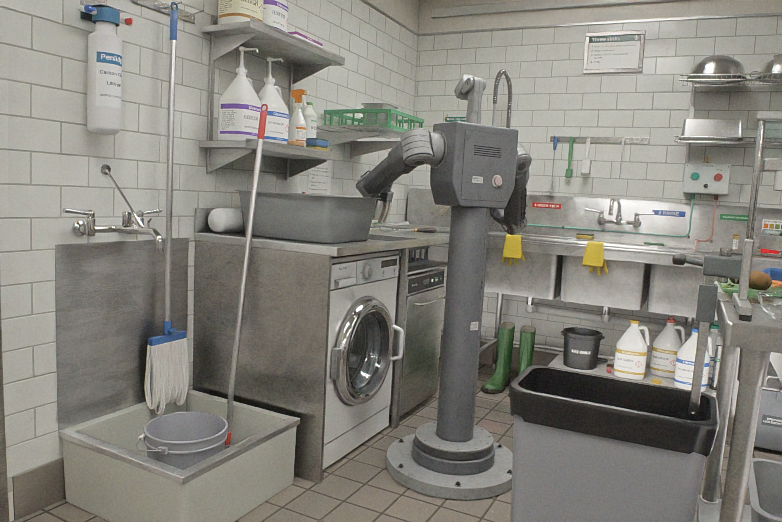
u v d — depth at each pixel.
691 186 3.327
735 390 2.790
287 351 2.273
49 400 1.939
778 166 1.127
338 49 3.250
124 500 1.848
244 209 2.406
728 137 3.041
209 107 2.433
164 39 2.208
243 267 2.291
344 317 2.378
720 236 3.315
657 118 3.463
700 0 3.313
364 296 2.495
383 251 2.610
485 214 2.284
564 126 3.707
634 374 3.015
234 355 2.289
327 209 2.215
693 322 3.204
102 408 2.122
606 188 3.623
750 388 1.112
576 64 3.644
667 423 1.369
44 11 1.788
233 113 2.337
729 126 3.098
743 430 1.123
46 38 1.804
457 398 2.344
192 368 2.515
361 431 2.591
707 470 1.735
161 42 2.198
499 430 2.885
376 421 2.710
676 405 1.600
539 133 3.779
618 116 3.559
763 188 3.246
